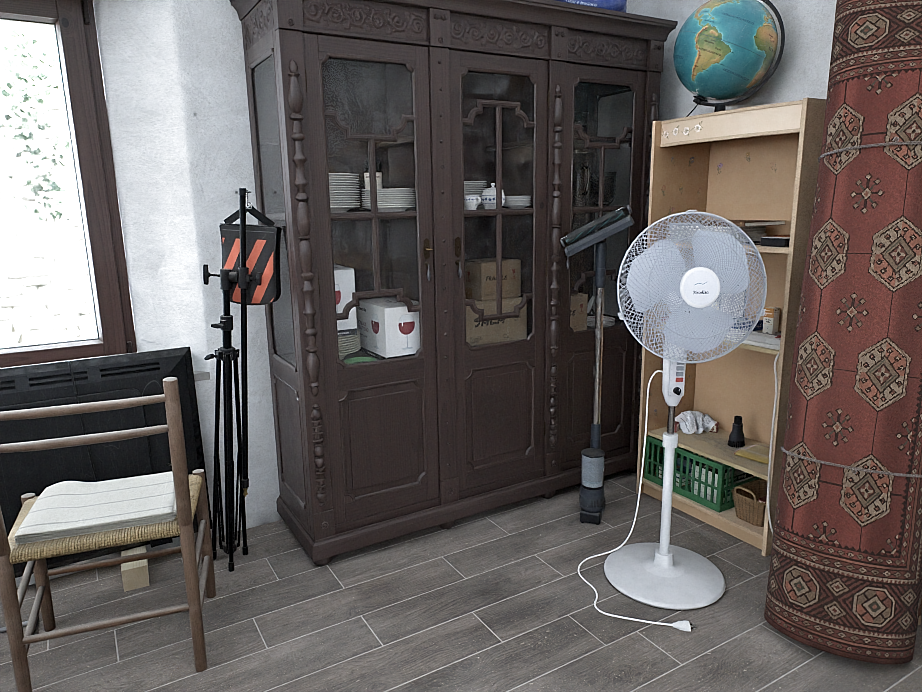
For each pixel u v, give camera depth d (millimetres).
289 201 2115
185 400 2434
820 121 2129
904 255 1726
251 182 2472
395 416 2453
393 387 2434
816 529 1853
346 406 2351
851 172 1800
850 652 1811
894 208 1733
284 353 2626
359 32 2132
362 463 2417
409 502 2550
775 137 2530
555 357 2782
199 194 2386
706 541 2530
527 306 2878
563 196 2669
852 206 1796
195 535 2596
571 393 2892
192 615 1836
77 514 1807
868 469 1774
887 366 1751
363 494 2449
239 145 2429
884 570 1781
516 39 2430
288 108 2049
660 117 3013
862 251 1776
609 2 2557
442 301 2453
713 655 1900
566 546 2511
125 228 2506
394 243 2754
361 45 2143
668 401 2146
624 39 2686
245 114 2420
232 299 2255
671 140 2576
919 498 1771
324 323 2245
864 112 1776
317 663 1897
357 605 2167
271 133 2454
